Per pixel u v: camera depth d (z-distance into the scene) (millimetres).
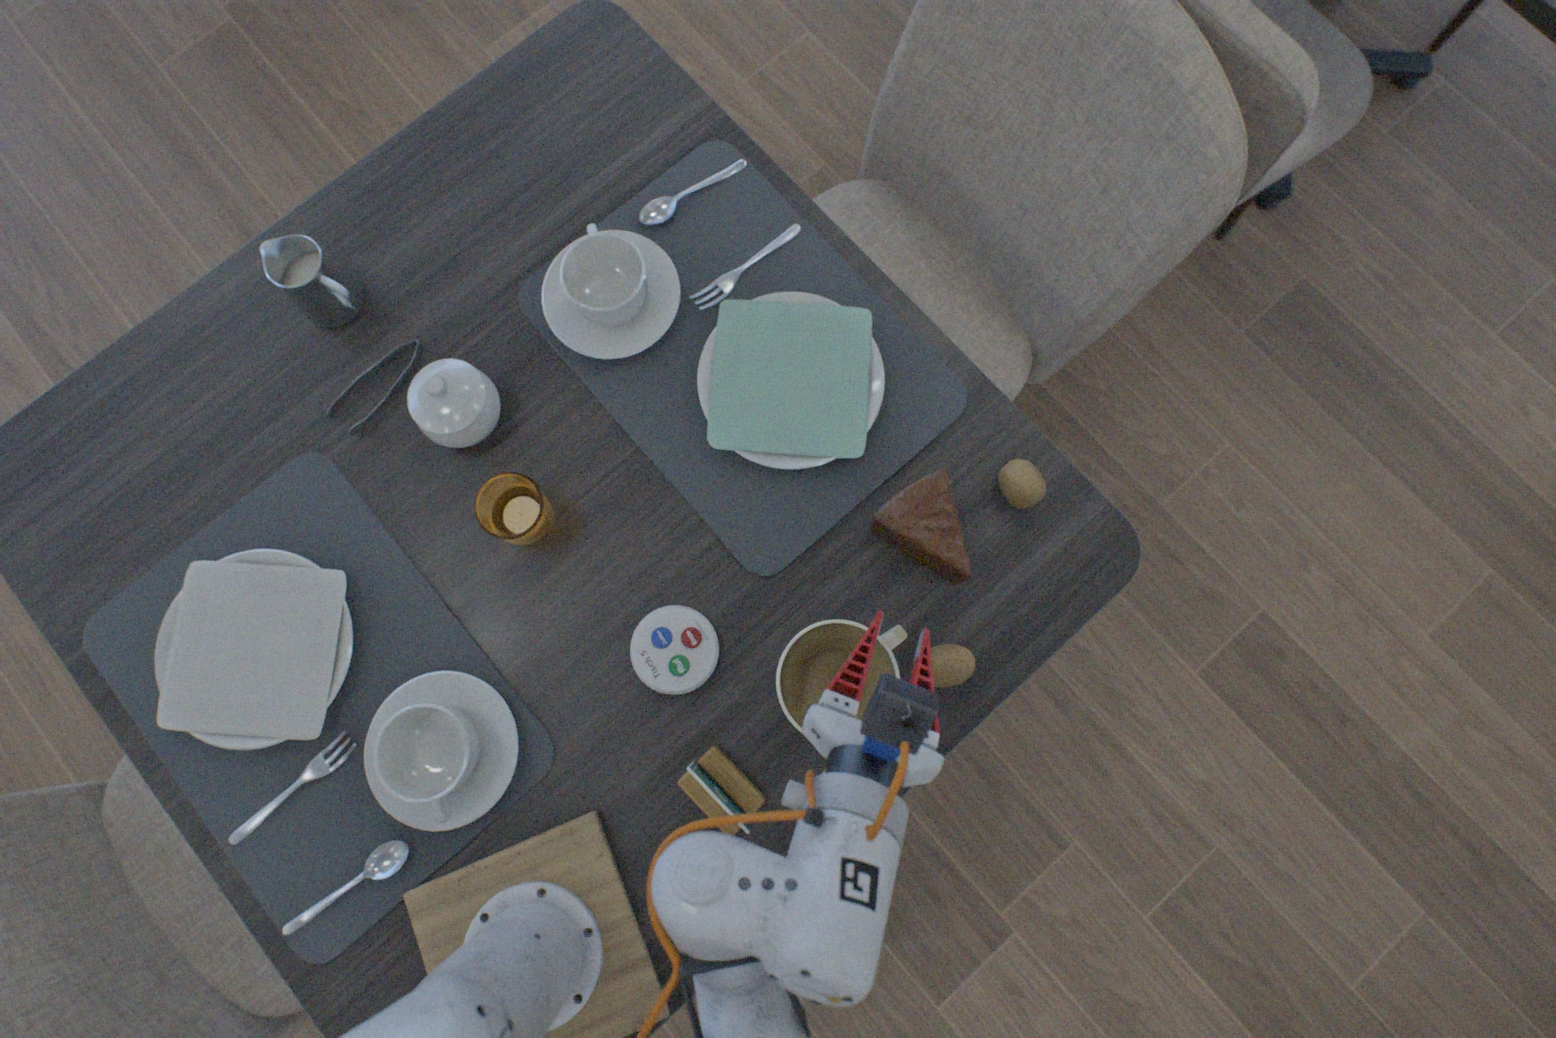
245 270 939
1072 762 1555
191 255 1761
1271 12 1324
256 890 807
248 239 1768
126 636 855
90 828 1074
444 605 861
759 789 828
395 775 787
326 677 826
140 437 901
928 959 1490
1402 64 1777
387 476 892
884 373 908
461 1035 500
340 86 1840
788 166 1797
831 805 598
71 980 940
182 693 824
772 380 885
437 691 831
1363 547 1632
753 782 829
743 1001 607
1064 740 1563
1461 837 1528
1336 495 1653
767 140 1810
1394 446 1672
